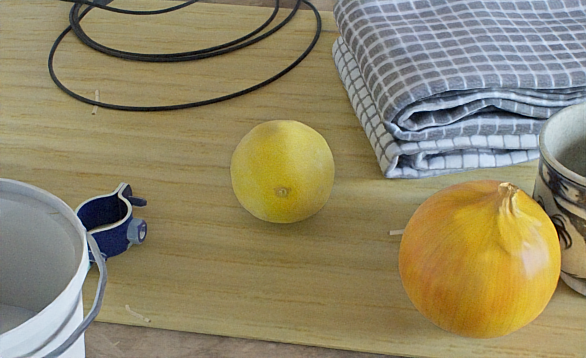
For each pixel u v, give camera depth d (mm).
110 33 994
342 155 847
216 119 888
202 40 980
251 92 916
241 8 1021
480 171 828
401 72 799
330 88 917
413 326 708
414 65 802
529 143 814
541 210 673
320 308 723
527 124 809
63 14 1022
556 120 718
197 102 900
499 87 792
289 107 898
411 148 802
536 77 793
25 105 910
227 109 898
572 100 808
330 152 773
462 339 699
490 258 647
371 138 827
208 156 851
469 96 790
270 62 950
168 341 708
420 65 801
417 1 871
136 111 900
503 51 814
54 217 632
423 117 796
